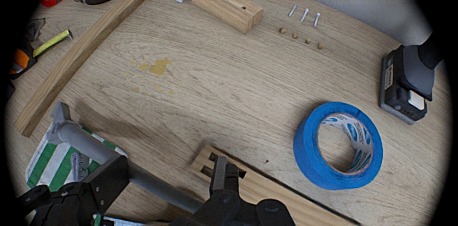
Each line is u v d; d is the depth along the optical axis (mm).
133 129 261
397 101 250
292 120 271
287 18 351
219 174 96
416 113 245
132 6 346
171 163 245
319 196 232
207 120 268
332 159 251
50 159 237
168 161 246
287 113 275
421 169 244
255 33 332
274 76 298
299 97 285
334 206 228
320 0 376
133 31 333
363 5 334
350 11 361
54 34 338
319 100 284
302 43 327
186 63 304
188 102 278
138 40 324
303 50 321
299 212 208
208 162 228
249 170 225
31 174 226
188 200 102
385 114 278
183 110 273
